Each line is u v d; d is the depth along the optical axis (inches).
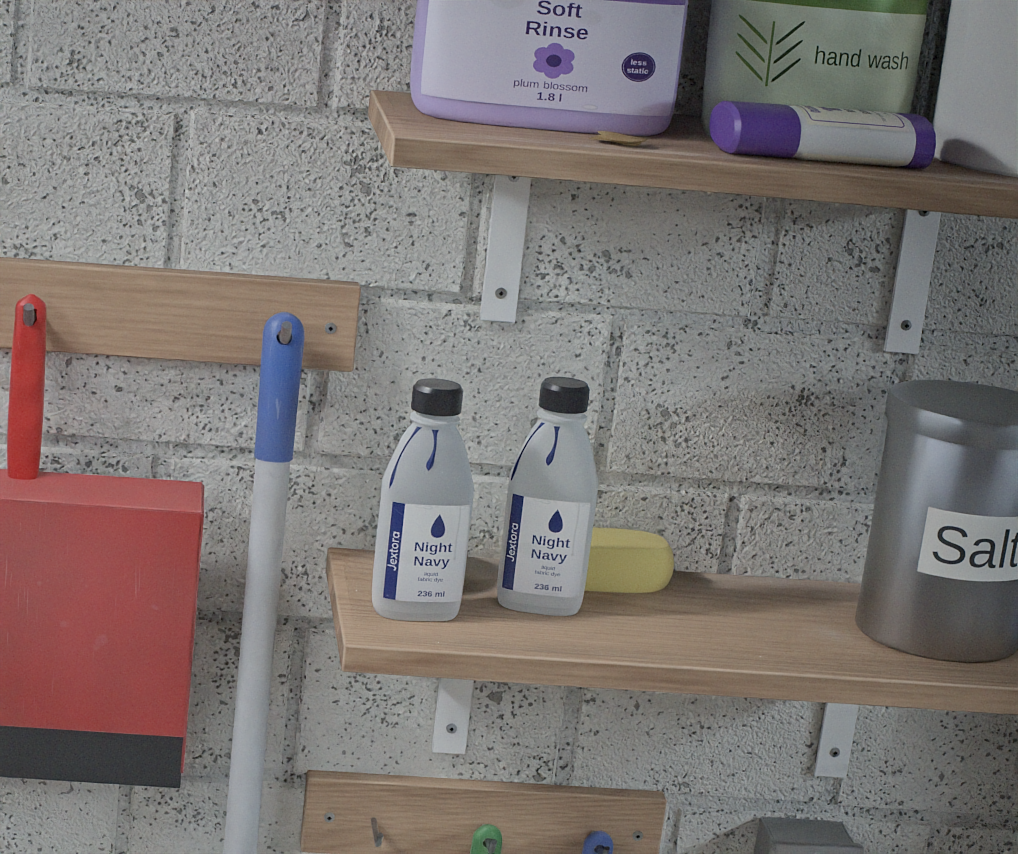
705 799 72.43
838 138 58.43
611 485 69.03
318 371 67.76
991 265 66.94
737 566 69.76
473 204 66.25
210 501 68.81
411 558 63.14
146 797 71.84
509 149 57.68
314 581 69.68
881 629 64.85
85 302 66.00
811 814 72.68
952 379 67.95
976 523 62.77
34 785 71.57
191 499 66.27
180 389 67.70
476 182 66.05
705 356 67.69
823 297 67.17
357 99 65.00
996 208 58.37
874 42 60.69
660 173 57.94
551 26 59.19
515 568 64.77
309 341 66.50
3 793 71.64
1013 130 59.50
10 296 65.90
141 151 65.44
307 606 69.94
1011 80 59.22
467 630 63.55
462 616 64.54
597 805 71.39
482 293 66.76
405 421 68.05
